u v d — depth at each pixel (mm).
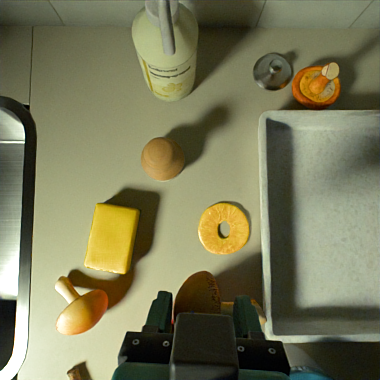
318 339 370
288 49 453
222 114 440
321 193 429
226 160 434
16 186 586
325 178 431
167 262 418
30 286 410
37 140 430
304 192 428
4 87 436
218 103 442
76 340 405
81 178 427
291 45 453
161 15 231
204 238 416
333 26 453
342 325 397
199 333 146
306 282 416
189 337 143
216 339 142
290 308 412
